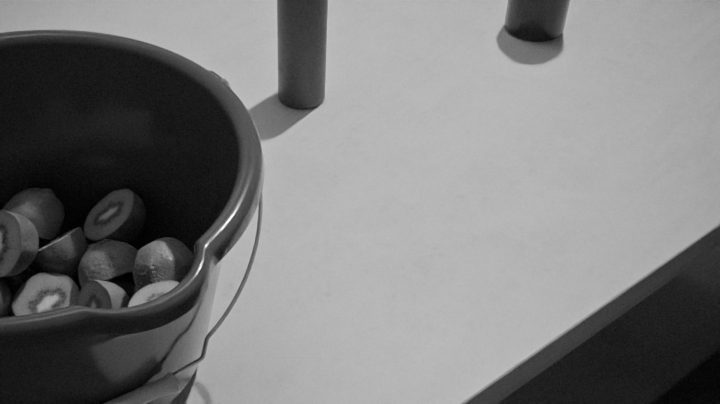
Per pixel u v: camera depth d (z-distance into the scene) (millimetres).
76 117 942
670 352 1627
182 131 904
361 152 1170
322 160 1157
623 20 1390
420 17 1375
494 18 1380
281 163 1151
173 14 1357
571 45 1342
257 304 1000
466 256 1058
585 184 1146
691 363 1612
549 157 1177
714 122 1236
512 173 1154
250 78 1262
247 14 1363
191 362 835
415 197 1119
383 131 1199
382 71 1283
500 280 1036
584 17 1391
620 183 1149
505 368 956
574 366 1599
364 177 1140
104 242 936
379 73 1280
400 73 1282
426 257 1055
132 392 806
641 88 1280
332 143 1179
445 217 1099
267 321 985
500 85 1272
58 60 909
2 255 897
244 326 980
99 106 933
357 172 1145
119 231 941
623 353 1622
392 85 1263
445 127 1209
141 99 915
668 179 1158
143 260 872
